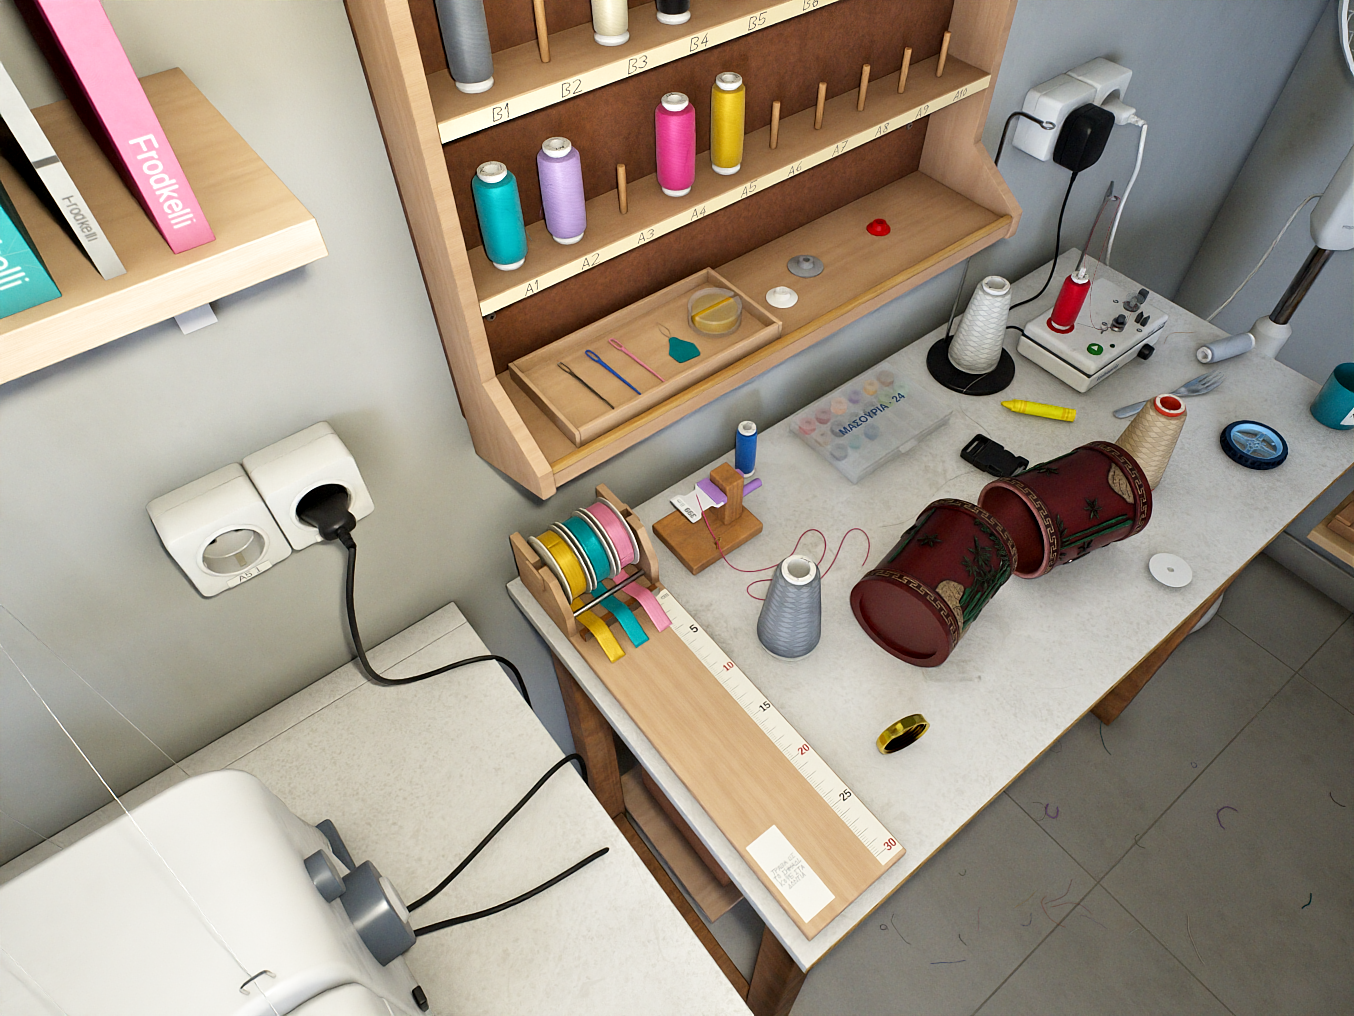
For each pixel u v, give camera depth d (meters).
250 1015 0.406
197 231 0.341
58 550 0.564
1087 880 1.397
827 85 0.728
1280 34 1.242
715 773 0.733
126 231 0.351
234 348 0.553
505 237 0.569
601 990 0.643
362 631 0.801
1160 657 1.375
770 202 0.774
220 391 0.565
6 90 0.278
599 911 0.677
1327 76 1.323
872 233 0.813
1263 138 1.433
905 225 0.822
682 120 0.601
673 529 0.888
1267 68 1.288
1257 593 1.734
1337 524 1.317
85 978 0.412
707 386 0.682
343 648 0.799
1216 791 1.486
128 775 0.728
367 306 0.594
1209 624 1.690
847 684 0.797
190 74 0.446
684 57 0.621
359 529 0.719
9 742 0.633
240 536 0.613
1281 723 1.562
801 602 0.749
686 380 0.678
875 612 0.798
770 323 0.719
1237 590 1.738
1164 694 1.598
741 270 0.780
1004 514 0.890
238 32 0.448
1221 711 1.577
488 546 0.839
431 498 0.749
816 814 0.711
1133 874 1.402
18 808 0.676
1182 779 1.499
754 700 0.774
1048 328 1.031
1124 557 0.883
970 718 0.775
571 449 0.646
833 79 0.728
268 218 0.356
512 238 0.572
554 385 0.683
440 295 0.592
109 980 0.411
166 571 0.626
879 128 0.717
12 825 0.683
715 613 0.844
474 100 0.494
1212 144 1.336
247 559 0.615
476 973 0.650
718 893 1.224
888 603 0.775
